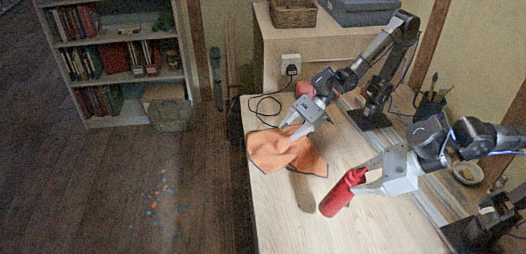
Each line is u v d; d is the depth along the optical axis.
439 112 1.177
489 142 0.545
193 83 2.714
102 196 2.049
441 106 1.154
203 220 1.905
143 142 2.461
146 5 2.255
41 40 4.104
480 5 0.990
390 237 0.877
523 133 0.553
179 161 2.295
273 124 1.279
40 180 2.153
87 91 2.397
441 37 1.222
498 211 0.713
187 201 2.015
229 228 1.861
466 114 1.120
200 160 2.300
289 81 1.467
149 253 1.736
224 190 2.082
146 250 1.751
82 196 2.048
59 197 2.038
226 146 2.412
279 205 0.972
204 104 2.848
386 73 1.102
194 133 2.537
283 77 1.449
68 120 2.694
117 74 2.398
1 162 2.290
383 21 1.409
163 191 2.082
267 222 0.925
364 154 1.139
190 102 2.447
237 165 2.255
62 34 2.070
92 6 2.118
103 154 2.360
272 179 1.053
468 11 1.051
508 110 0.913
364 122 1.225
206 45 2.529
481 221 0.754
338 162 1.110
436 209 0.909
